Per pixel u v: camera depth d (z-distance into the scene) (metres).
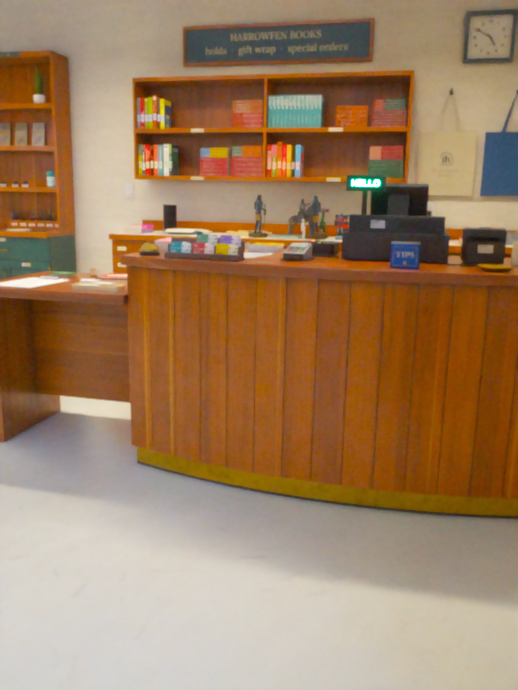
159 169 4.632
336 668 1.627
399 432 2.338
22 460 2.865
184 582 1.979
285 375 2.400
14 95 4.990
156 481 2.680
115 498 2.521
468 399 2.277
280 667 1.627
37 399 3.310
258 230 4.339
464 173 4.310
